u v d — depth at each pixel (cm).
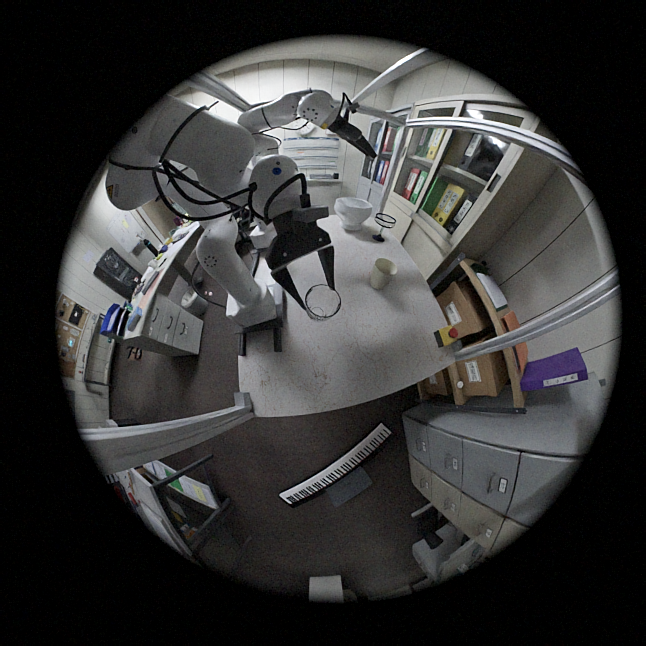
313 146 85.4
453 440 35.9
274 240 16.6
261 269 49.1
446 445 39.1
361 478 55.6
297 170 11.4
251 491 41.4
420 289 53.3
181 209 68.0
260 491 44.0
